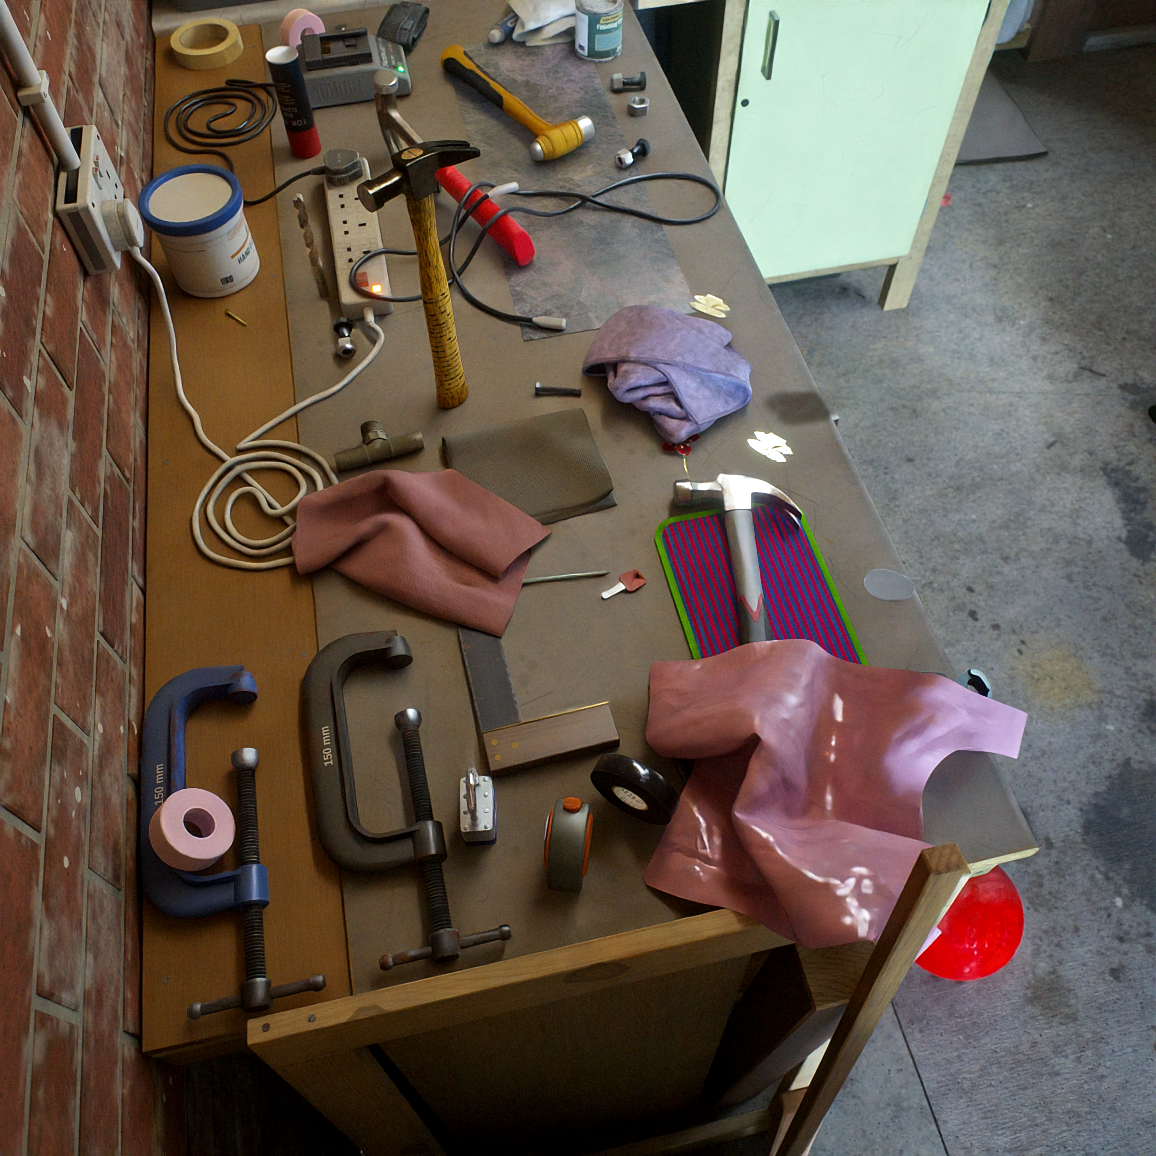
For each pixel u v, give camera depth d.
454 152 0.946
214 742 0.964
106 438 1.048
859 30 1.935
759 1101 1.631
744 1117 1.557
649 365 1.164
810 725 0.922
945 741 0.900
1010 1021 1.691
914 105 2.104
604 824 0.915
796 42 1.928
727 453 1.151
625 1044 1.141
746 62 1.940
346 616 1.039
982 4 1.945
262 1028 0.789
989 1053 1.664
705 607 1.035
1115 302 2.642
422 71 1.587
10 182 0.916
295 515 1.111
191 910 0.859
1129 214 2.838
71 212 1.014
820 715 0.948
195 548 1.089
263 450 1.163
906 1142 1.595
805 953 0.899
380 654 0.992
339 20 1.675
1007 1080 1.642
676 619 1.032
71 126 1.121
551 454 1.141
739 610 1.010
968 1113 1.616
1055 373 2.504
